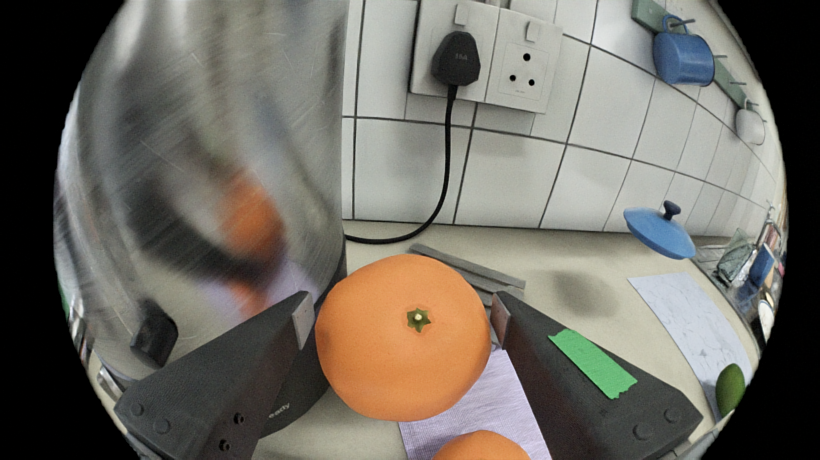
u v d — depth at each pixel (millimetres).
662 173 421
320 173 122
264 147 84
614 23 281
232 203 80
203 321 84
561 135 371
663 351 240
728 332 246
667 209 212
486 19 257
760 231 481
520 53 279
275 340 72
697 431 132
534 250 403
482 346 92
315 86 99
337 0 94
